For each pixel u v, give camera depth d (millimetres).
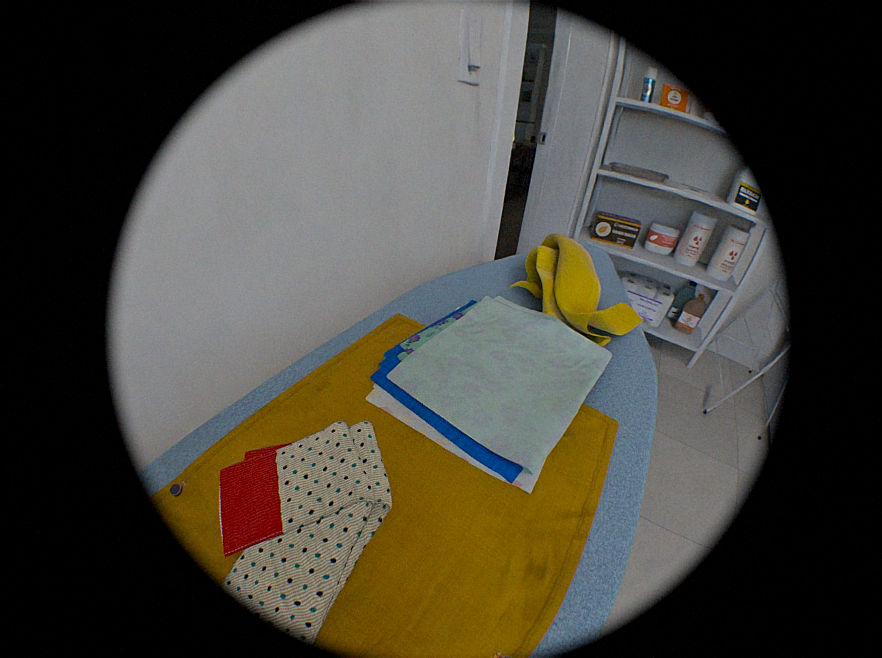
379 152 390
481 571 170
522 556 178
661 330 1659
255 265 312
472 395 263
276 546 164
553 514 199
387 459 225
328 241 382
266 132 263
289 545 164
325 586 149
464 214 643
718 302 1621
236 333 323
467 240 701
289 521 173
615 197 1691
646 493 1049
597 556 178
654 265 1481
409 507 199
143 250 214
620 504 205
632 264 1825
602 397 287
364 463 213
